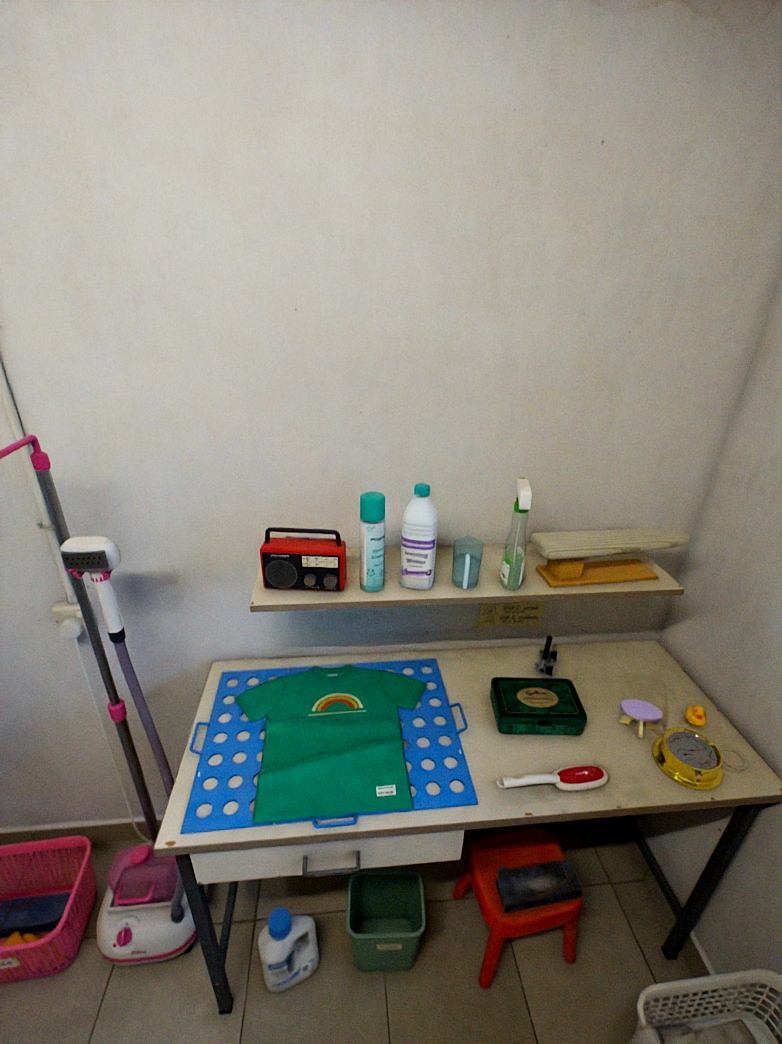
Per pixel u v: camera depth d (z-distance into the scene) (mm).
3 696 1473
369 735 1238
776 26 949
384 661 1487
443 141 977
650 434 1307
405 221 1031
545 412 1250
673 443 1326
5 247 981
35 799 1681
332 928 1581
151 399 1138
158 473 1218
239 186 975
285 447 1221
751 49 961
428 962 1509
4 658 1413
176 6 852
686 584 1499
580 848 1826
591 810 1089
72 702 1510
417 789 1117
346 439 1228
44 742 1571
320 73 912
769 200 1084
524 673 1463
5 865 1721
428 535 1117
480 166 1002
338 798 1088
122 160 939
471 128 972
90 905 1584
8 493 1202
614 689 1416
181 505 1261
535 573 1267
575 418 1265
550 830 1883
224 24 869
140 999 1414
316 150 962
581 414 1262
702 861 1459
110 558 1060
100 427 1154
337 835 1031
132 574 1335
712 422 1310
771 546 1200
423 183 1005
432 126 964
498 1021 1393
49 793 1675
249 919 1597
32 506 1222
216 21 866
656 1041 1011
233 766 1156
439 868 1751
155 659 1470
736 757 1222
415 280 1083
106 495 1229
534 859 1496
